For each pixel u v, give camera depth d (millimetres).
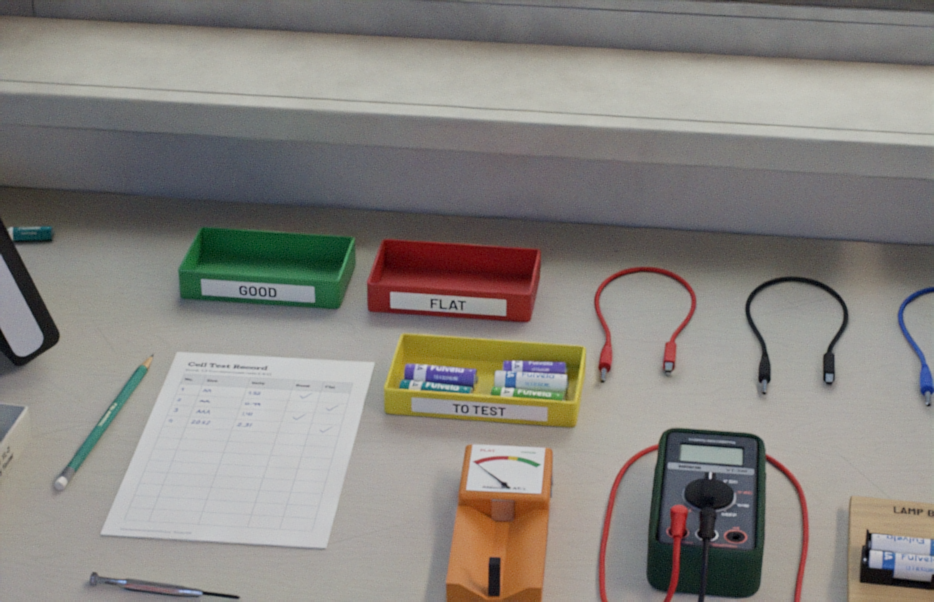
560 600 1235
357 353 1475
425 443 1377
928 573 1222
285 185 1669
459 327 1506
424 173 1647
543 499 1283
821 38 1685
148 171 1679
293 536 1286
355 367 1456
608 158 1595
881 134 1572
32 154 1685
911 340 1484
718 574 1229
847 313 1518
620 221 1645
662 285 1559
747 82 1654
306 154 1652
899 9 1699
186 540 1284
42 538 1286
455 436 1384
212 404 1415
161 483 1335
